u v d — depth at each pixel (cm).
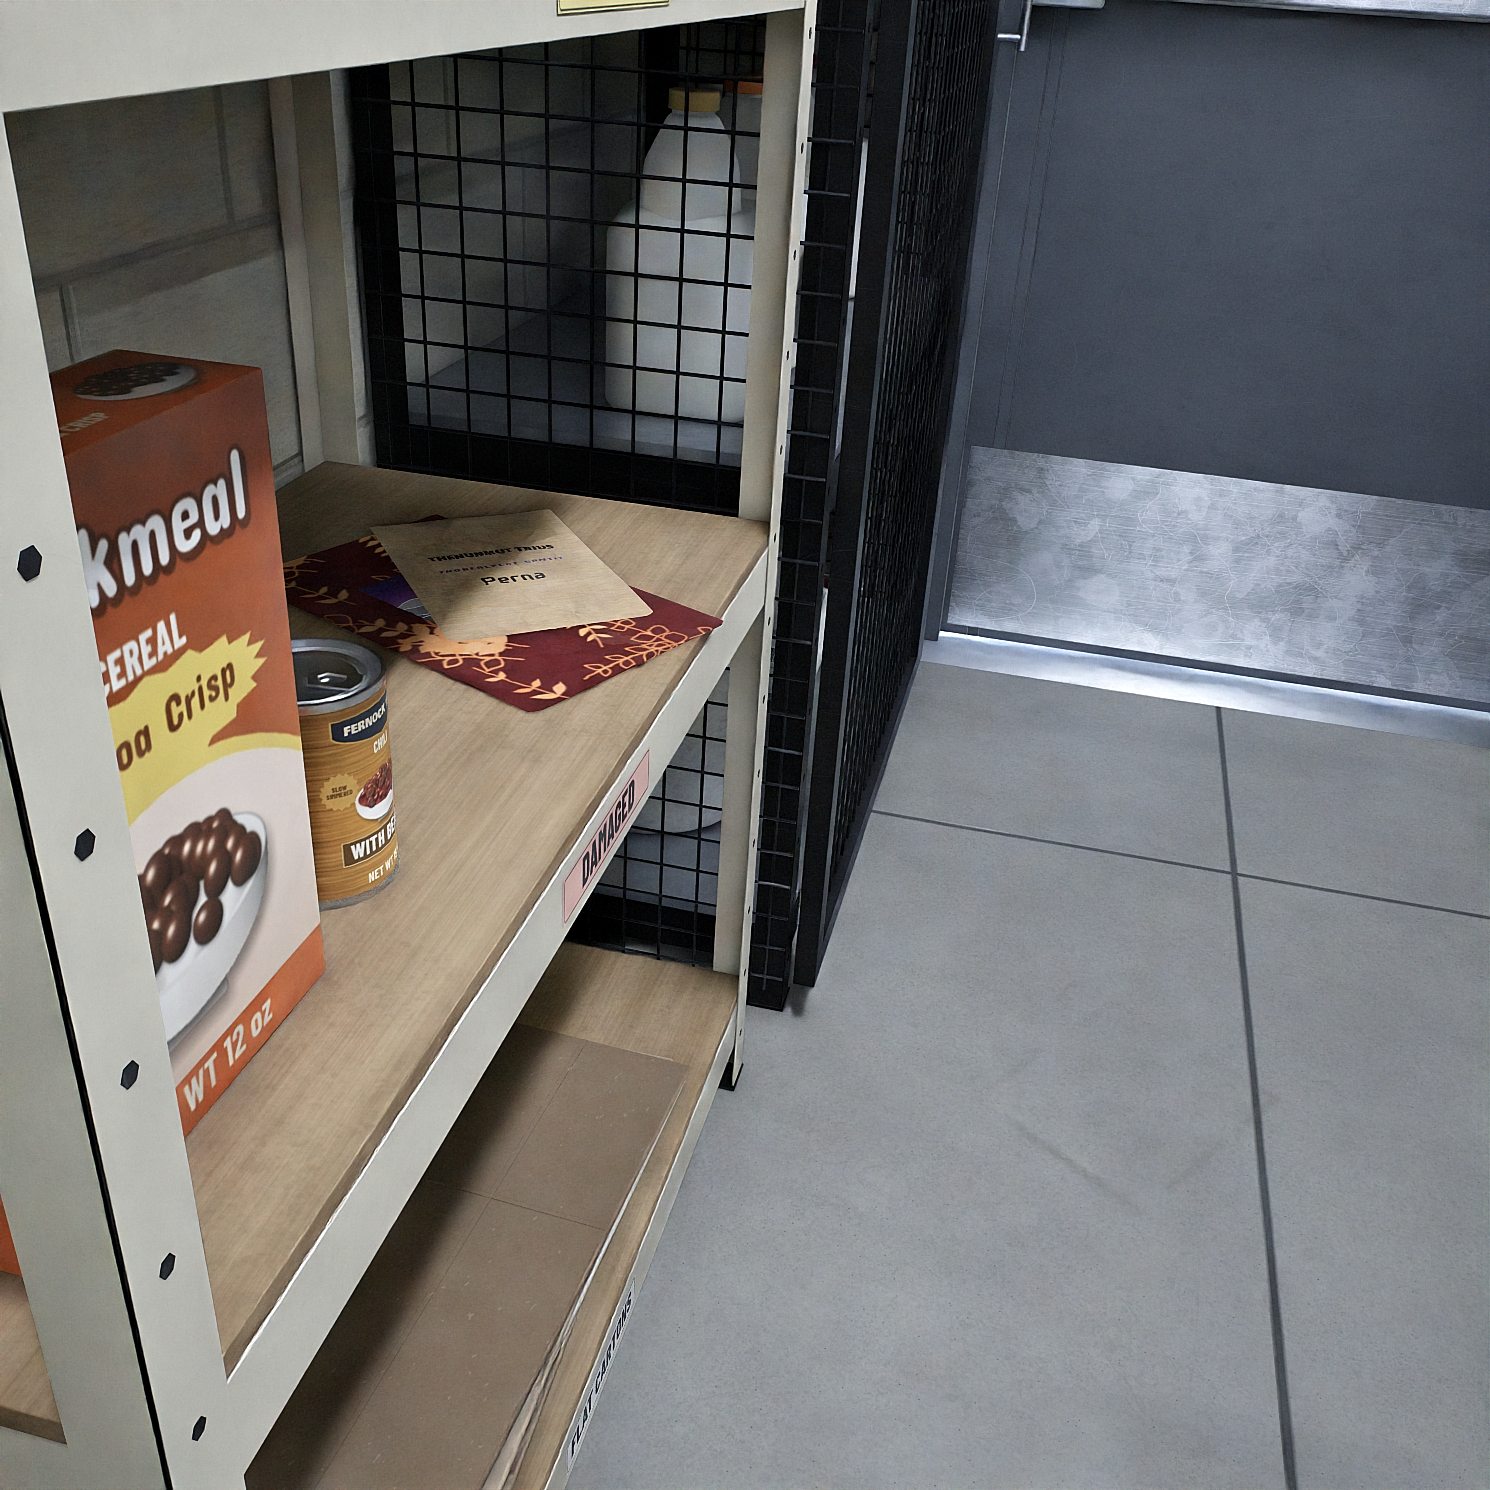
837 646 138.0
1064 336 221.5
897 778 206.3
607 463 135.2
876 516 153.6
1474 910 185.1
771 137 108.6
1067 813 200.5
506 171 160.5
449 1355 101.8
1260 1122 148.9
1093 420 226.3
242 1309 50.9
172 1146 43.2
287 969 63.7
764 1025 157.9
